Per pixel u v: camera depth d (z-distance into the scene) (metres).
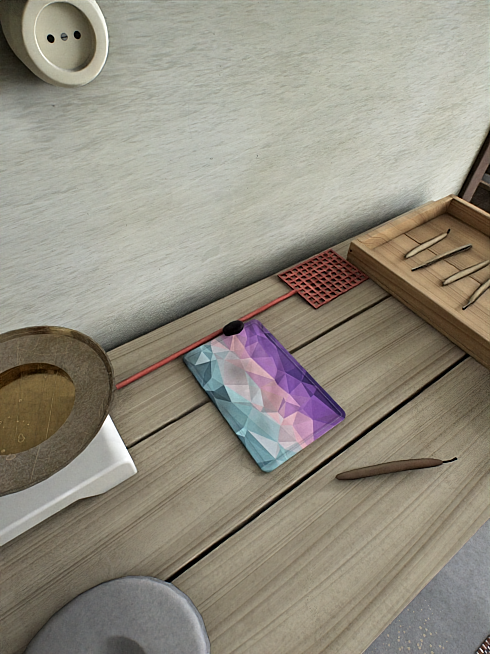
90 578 0.362
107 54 0.329
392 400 0.493
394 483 0.426
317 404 0.482
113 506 0.403
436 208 0.720
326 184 0.606
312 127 0.514
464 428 0.471
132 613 0.320
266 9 0.381
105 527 0.390
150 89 0.366
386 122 0.594
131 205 0.433
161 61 0.356
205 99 0.404
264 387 0.495
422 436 0.463
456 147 0.765
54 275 0.433
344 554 0.381
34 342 0.382
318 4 0.409
